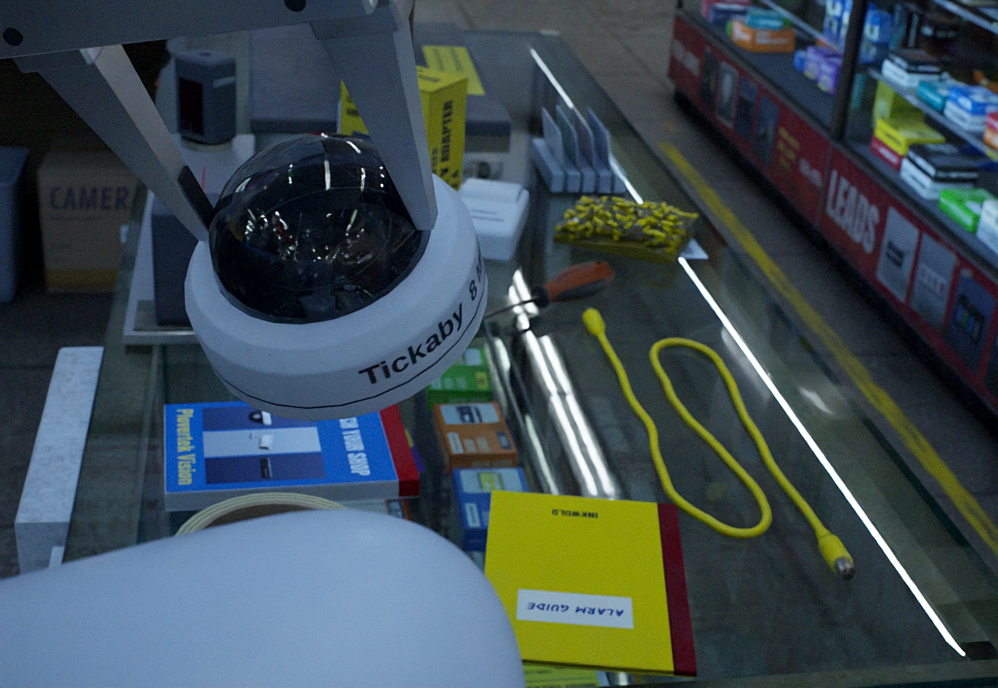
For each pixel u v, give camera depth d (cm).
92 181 309.3
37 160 344.1
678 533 75.9
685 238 114.1
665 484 80.3
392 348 47.1
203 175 119.7
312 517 25.6
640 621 68.5
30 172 345.1
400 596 24.0
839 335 328.4
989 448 283.2
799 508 78.8
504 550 73.3
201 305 48.9
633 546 74.5
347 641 23.0
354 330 46.8
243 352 47.6
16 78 334.2
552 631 67.4
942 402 300.6
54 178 307.6
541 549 73.6
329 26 40.4
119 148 47.2
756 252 372.6
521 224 112.7
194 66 122.6
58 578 23.3
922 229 312.6
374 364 47.2
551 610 68.9
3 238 304.9
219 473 76.7
